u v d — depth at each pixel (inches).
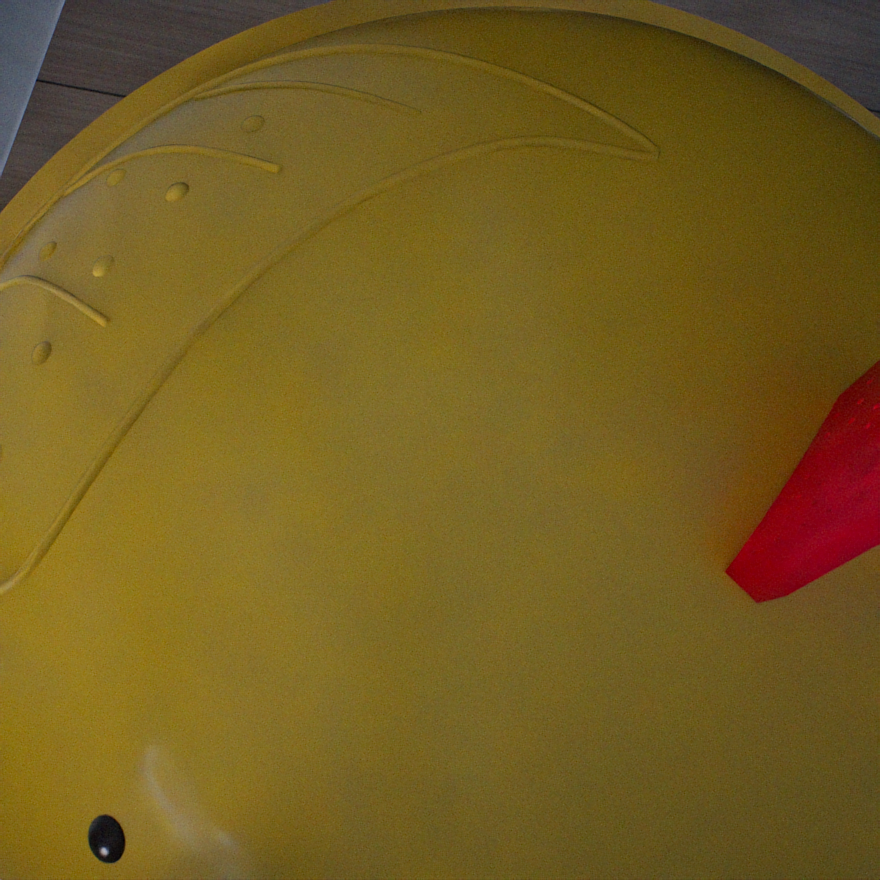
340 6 9.54
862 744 7.77
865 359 8.23
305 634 7.20
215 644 7.26
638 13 9.74
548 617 7.27
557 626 7.27
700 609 7.47
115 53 51.87
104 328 8.00
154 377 7.73
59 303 8.23
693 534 7.52
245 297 7.81
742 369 7.87
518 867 6.95
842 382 8.10
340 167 8.11
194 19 51.96
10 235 9.49
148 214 8.26
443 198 7.98
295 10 52.95
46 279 8.40
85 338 8.03
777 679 7.57
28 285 8.49
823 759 7.66
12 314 8.45
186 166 8.38
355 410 7.47
